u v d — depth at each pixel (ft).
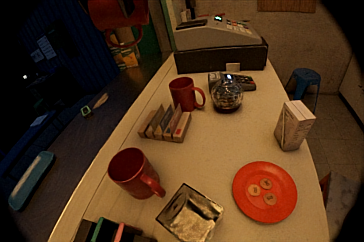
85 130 1.833
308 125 0.843
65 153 1.595
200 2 4.356
